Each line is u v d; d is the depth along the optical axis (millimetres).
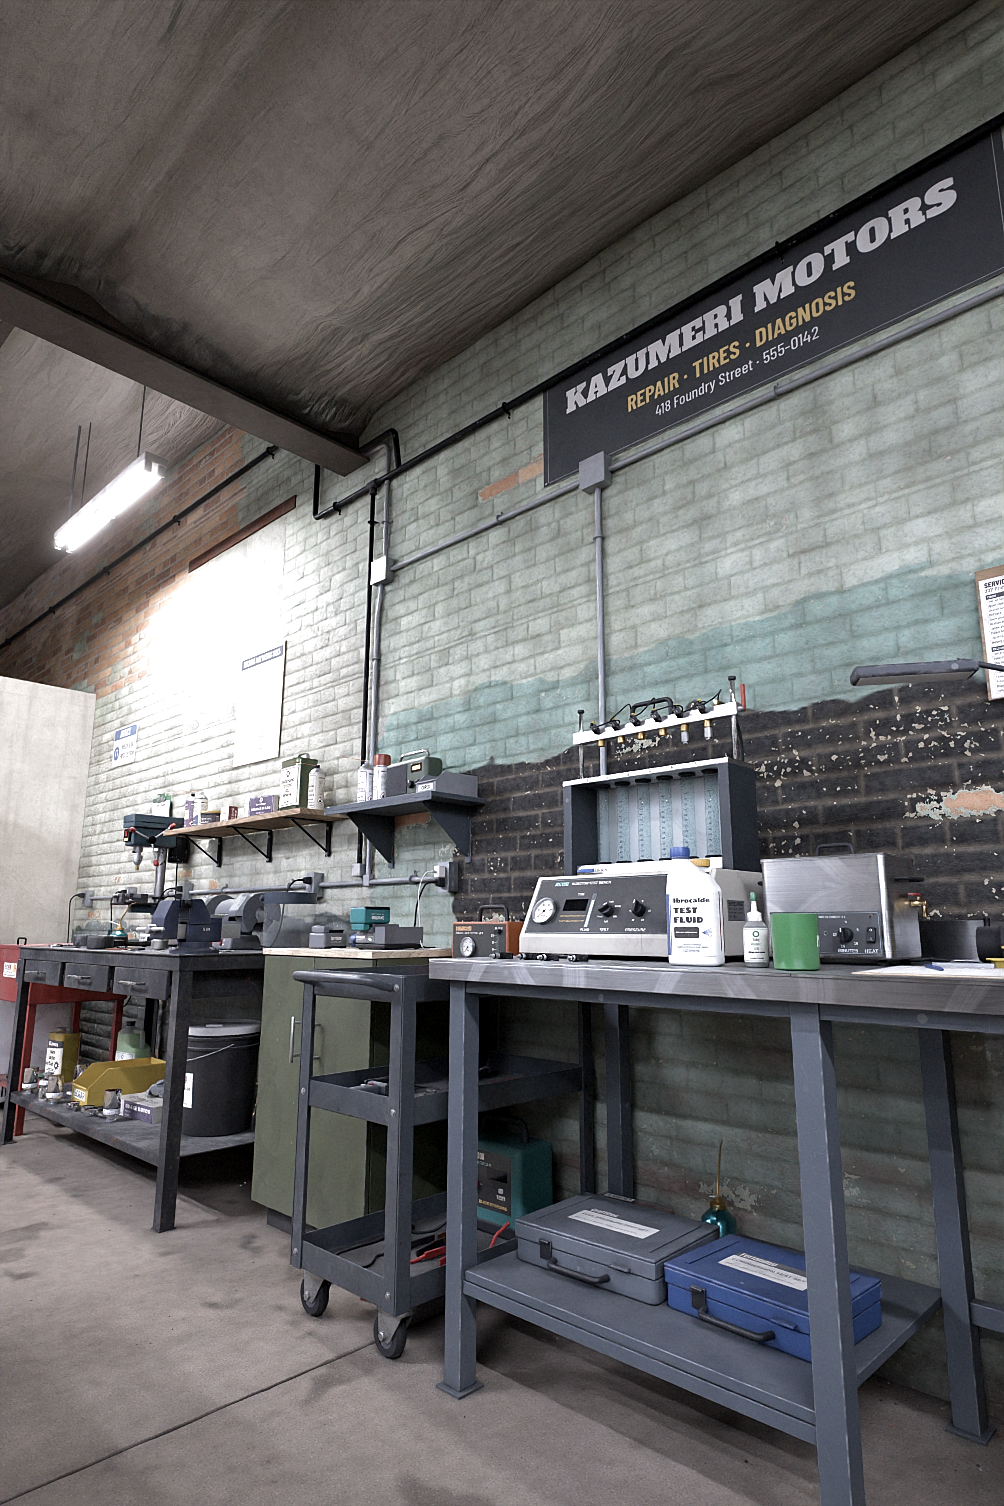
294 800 3546
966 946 1825
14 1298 2245
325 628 3886
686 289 2684
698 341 2614
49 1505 1442
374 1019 2514
